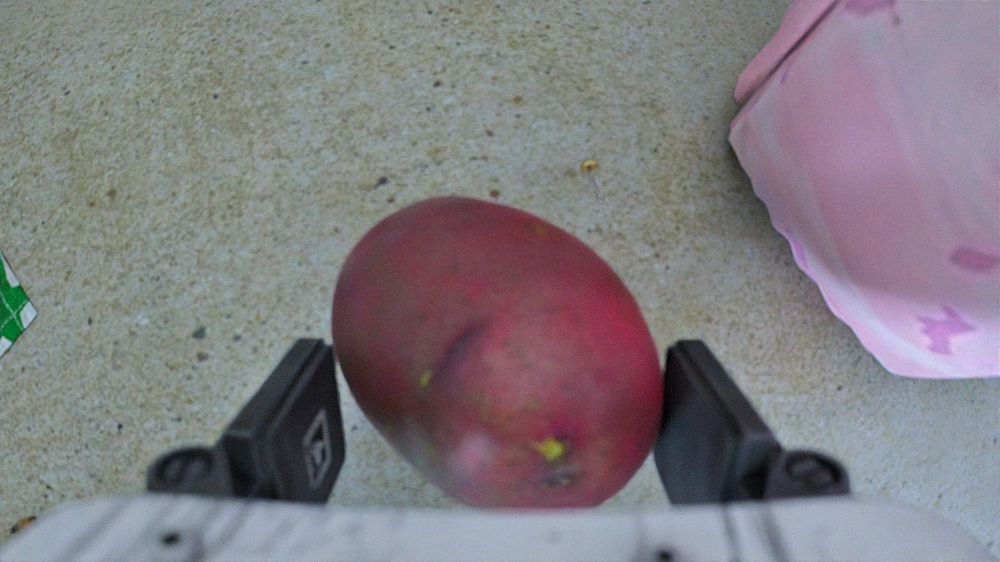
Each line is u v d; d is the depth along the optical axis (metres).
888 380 0.181
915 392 0.181
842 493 0.068
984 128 0.074
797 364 0.180
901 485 0.173
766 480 0.081
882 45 0.091
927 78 0.082
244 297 0.173
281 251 0.177
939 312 0.104
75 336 0.166
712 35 0.204
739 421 0.083
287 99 0.188
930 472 0.175
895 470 0.174
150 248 0.174
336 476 0.117
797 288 0.185
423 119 0.189
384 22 0.196
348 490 0.164
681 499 0.102
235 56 0.190
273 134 0.185
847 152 0.110
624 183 0.189
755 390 0.177
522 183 0.186
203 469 0.076
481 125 0.190
